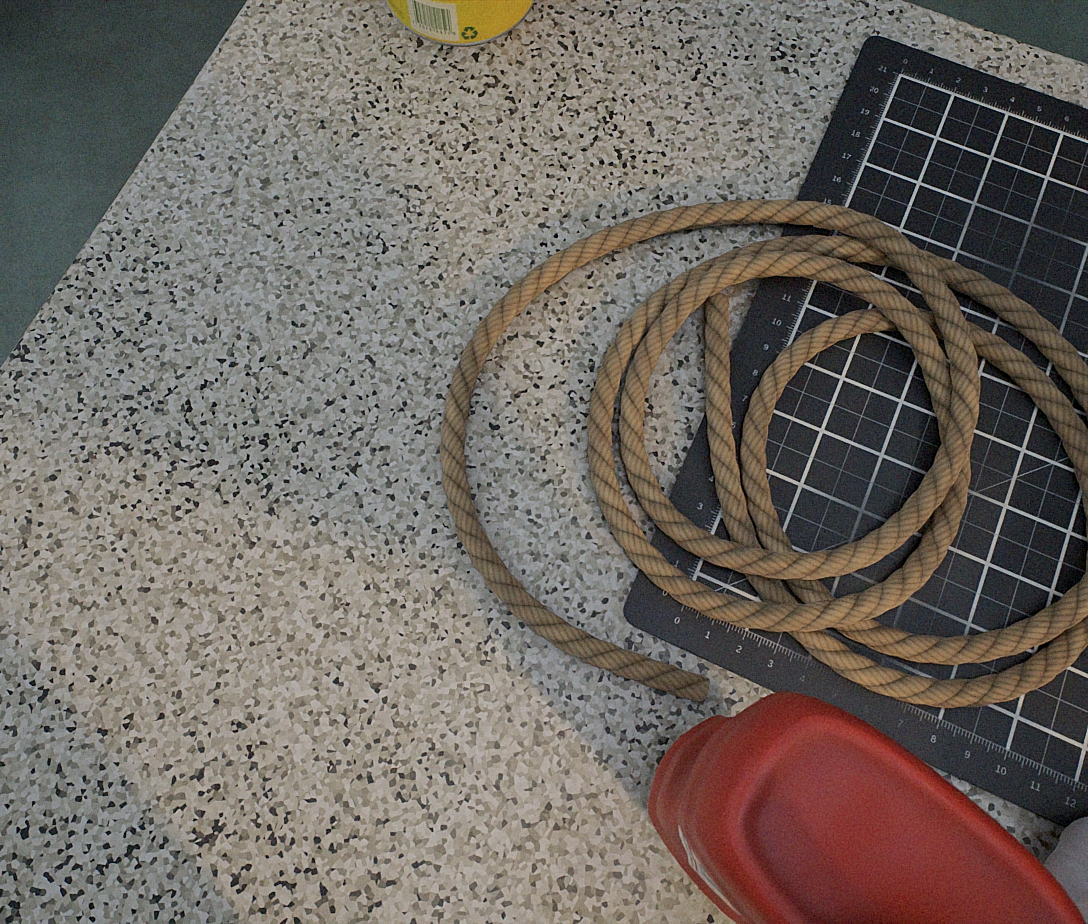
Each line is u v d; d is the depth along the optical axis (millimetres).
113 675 368
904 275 418
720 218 422
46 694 366
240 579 380
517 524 387
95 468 393
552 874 348
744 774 203
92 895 345
